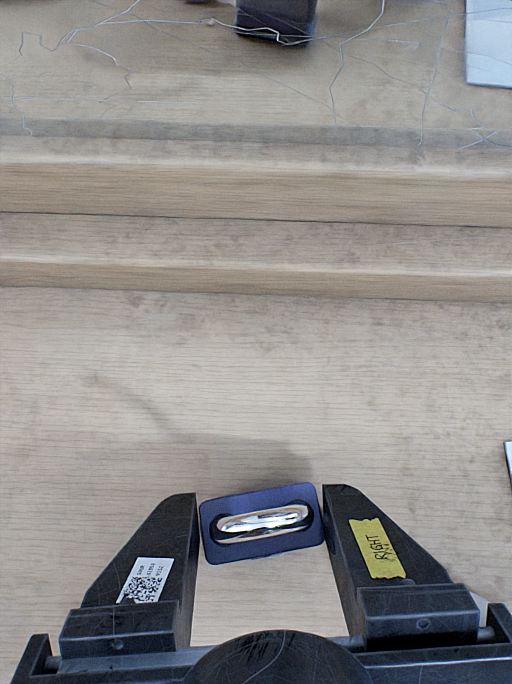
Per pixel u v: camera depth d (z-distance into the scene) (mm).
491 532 286
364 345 318
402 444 300
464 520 288
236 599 276
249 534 204
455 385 310
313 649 140
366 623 159
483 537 285
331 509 222
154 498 291
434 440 301
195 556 223
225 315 324
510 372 313
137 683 149
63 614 274
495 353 316
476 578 279
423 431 302
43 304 326
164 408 306
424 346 318
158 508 229
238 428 303
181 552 201
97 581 189
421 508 290
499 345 318
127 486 293
